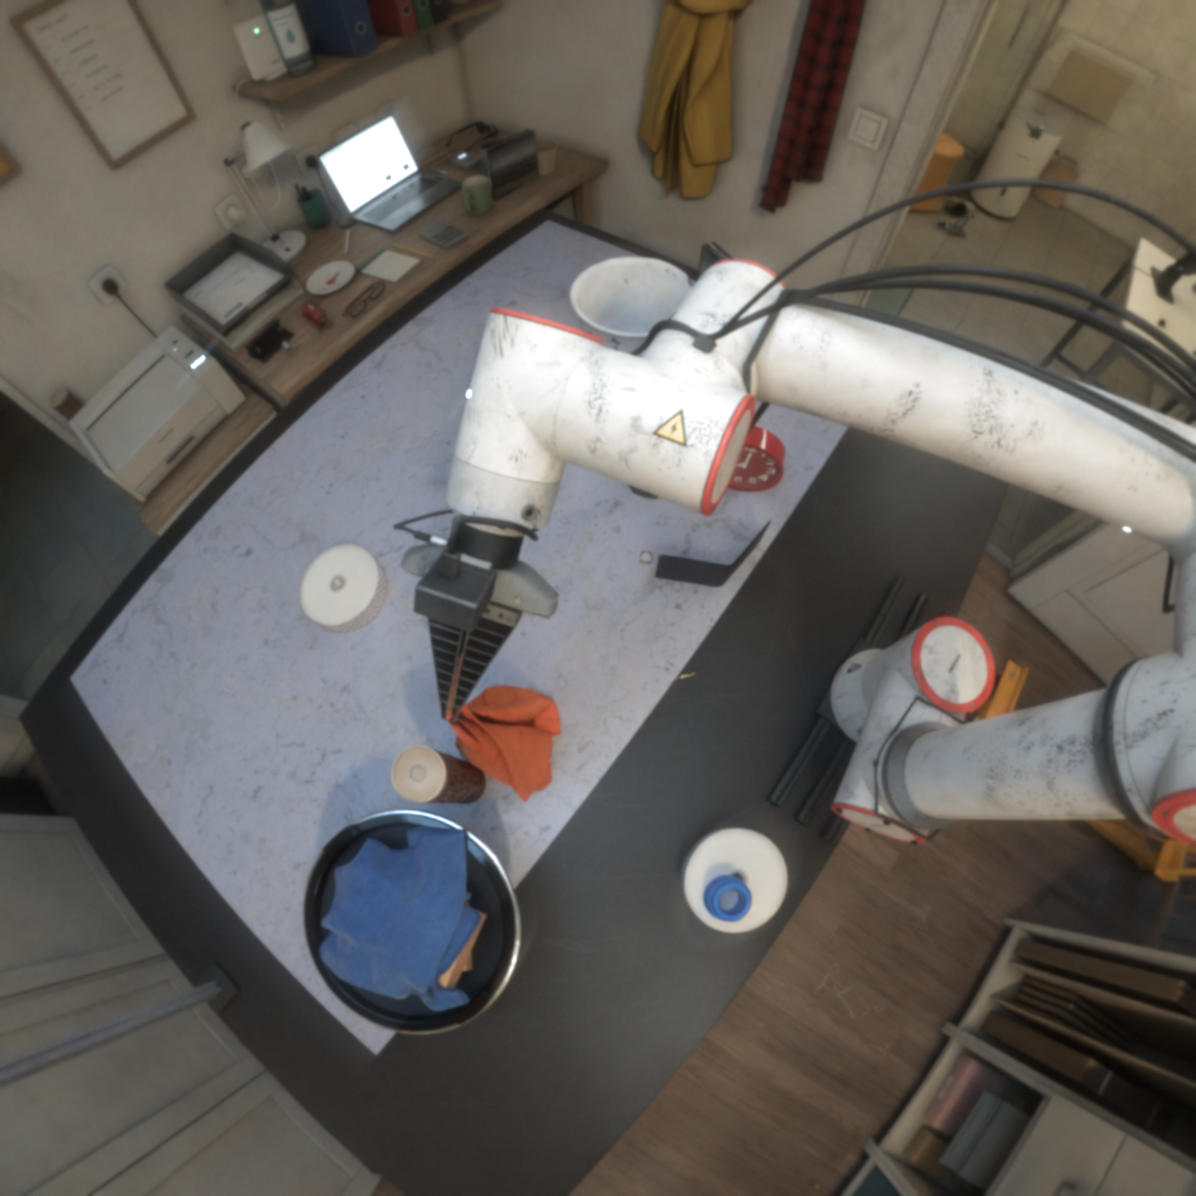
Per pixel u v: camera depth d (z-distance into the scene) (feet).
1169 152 6.718
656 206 5.056
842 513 2.975
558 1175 1.860
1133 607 4.362
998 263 7.960
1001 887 4.592
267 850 2.379
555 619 2.777
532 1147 1.911
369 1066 2.034
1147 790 0.733
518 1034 2.107
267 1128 3.254
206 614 2.815
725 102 3.542
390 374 3.380
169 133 3.069
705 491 0.998
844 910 4.622
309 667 2.703
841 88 2.948
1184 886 4.392
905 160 3.185
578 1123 1.954
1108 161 7.648
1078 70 6.250
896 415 0.991
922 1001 4.259
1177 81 5.782
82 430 3.649
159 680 2.680
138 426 3.684
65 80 2.282
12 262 2.748
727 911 2.093
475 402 1.114
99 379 3.917
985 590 5.716
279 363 3.876
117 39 2.350
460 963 1.732
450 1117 1.958
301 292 4.166
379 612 2.803
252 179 3.865
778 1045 4.201
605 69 3.957
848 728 2.421
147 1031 3.230
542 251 3.805
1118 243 8.635
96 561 6.043
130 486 3.725
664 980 2.189
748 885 2.213
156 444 3.732
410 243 4.364
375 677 2.683
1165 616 4.097
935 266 0.671
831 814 2.427
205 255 3.979
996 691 4.984
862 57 2.772
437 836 1.917
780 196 4.002
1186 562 0.781
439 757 1.854
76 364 3.650
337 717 2.613
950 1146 3.291
